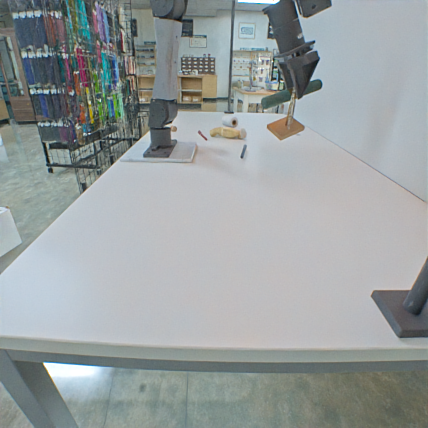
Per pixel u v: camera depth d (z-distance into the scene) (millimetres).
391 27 649
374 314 284
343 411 847
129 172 672
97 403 864
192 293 312
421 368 281
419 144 564
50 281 323
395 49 637
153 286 321
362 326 270
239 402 879
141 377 950
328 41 1036
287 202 532
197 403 875
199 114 1574
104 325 269
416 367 280
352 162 785
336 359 256
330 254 381
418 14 555
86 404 859
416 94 570
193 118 1438
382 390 904
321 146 948
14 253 1583
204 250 387
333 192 581
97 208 497
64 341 252
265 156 814
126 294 308
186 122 1323
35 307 286
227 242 406
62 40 2141
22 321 268
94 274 337
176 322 275
